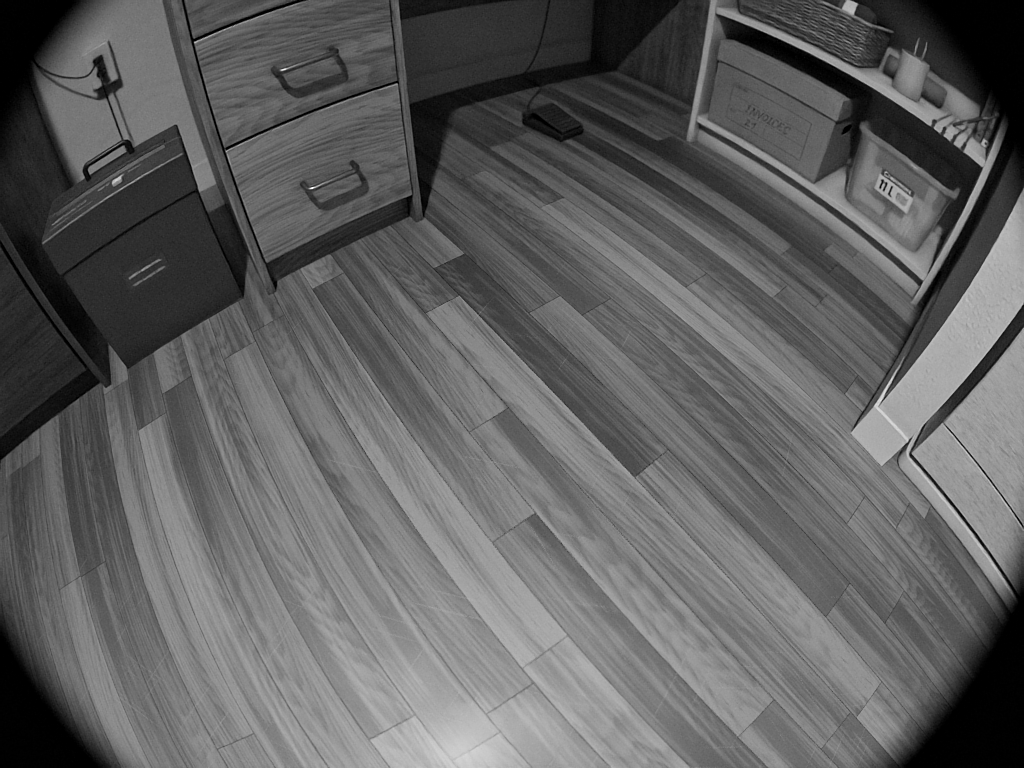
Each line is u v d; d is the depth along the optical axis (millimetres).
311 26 596
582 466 700
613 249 973
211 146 640
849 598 549
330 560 617
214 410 756
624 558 619
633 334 842
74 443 705
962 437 544
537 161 1176
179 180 661
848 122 926
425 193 1095
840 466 679
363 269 946
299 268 953
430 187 1110
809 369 795
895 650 483
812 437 714
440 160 1185
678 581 595
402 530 645
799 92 903
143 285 735
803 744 430
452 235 1000
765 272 944
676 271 938
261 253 860
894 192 844
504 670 535
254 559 610
